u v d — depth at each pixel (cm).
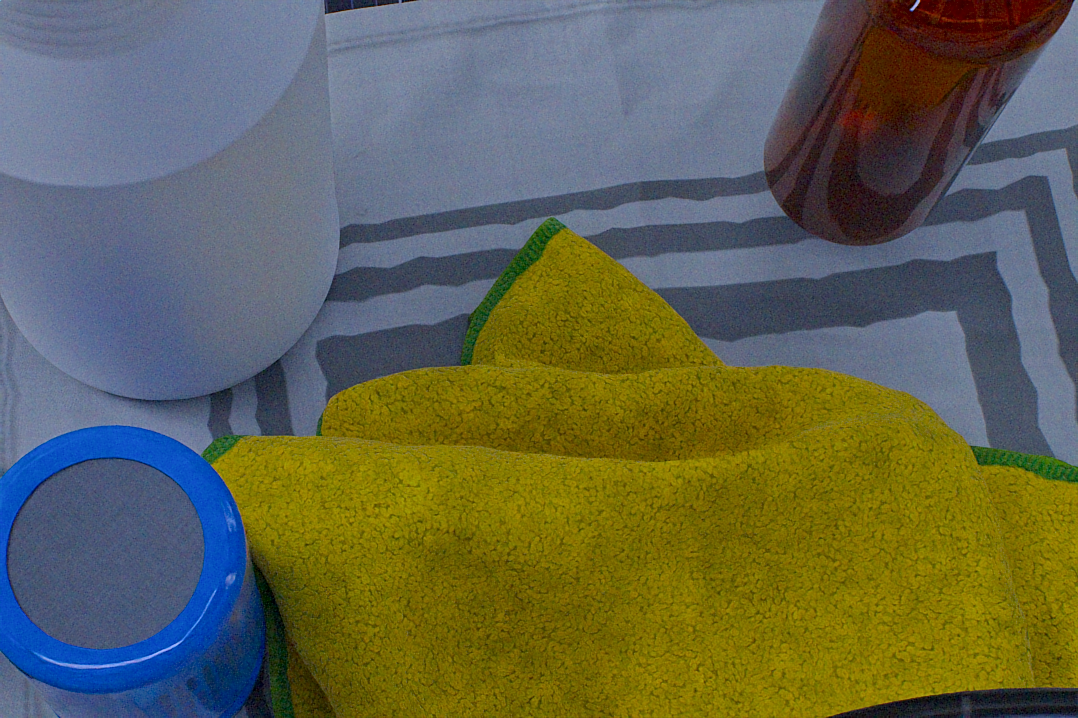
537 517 40.8
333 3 49.0
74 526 35.2
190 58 32.9
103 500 35.4
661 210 46.9
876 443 41.4
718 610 41.9
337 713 41.4
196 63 32.9
